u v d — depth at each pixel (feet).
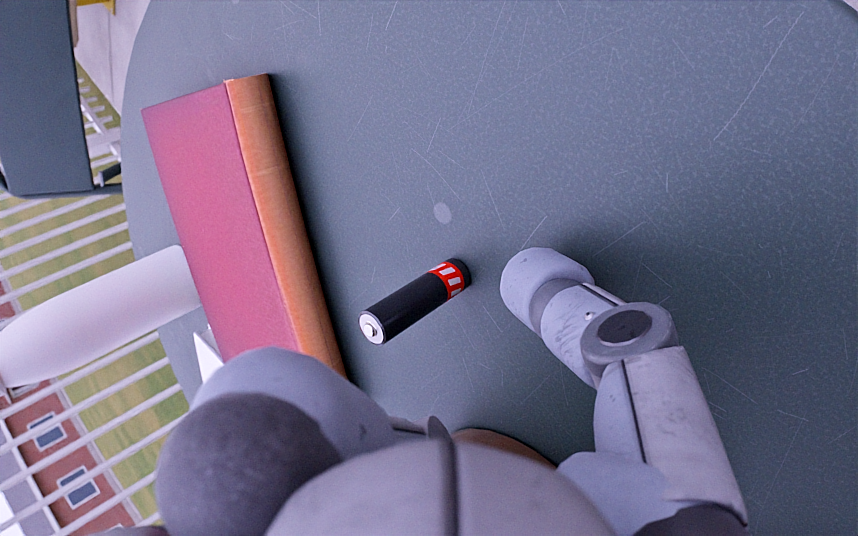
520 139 0.574
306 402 0.210
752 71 0.391
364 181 0.776
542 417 0.719
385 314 0.607
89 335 1.148
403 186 0.726
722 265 0.474
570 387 0.664
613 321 0.381
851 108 0.348
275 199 0.851
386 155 0.724
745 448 0.522
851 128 0.353
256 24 0.804
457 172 0.653
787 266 0.430
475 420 0.822
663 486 0.238
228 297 1.091
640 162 0.493
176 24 0.979
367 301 0.890
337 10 0.677
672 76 0.439
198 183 0.981
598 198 0.539
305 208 0.907
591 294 0.439
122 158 1.497
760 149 0.411
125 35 6.805
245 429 0.180
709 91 0.422
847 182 0.370
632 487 0.246
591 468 0.271
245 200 0.875
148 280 1.264
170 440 0.185
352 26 0.671
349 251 0.868
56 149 2.638
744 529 0.214
